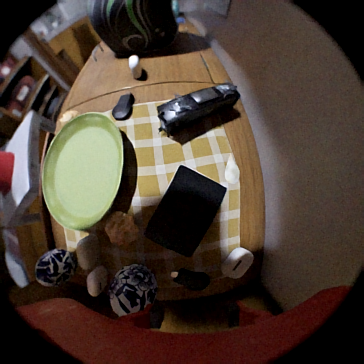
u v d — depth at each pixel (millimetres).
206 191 155
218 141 173
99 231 153
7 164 148
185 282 131
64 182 158
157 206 152
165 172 166
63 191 156
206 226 148
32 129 215
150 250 151
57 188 156
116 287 79
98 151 165
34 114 228
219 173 166
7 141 493
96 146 167
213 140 173
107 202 151
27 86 457
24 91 446
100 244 150
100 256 147
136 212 159
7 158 148
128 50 192
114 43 158
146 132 175
